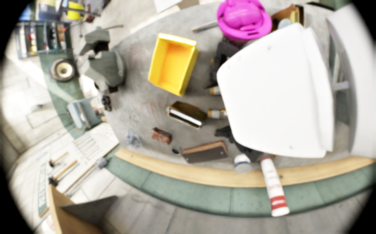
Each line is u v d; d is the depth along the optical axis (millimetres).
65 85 1676
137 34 267
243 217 228
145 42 276
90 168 476
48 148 691
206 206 300
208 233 201
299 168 293
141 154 611
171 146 466
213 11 184
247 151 116
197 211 287
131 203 312
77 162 498
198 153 368
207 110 328
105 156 621
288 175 292
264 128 64
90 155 594
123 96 421
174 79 308
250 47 55
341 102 110
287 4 105
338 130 167
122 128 551
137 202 320
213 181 388
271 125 56
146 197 349
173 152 455
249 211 240
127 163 559
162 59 267
